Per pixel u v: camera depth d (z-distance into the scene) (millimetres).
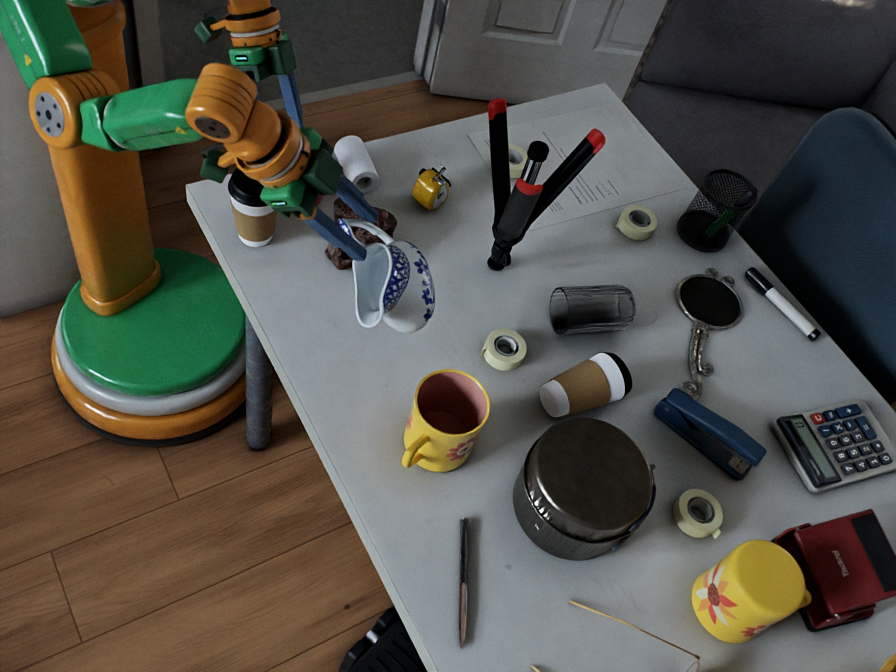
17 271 1765
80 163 1372
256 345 1452
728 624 934
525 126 1398
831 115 1297
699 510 1051
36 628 1513
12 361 1796
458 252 1217
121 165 1447
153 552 1628
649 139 1438
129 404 1641
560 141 1393
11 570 1561
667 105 1973
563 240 1269
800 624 991
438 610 921
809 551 992
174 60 2404
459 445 956
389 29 2664
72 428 1737
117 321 1688
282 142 858
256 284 1119
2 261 1723
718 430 1065
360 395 1053
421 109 2485
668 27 1911
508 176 1109
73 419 1749
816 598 997
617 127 1439
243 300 1118
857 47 1914
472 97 2538
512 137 1377
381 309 907
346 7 2686
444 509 988
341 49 2567
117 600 1567
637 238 1294
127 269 1641
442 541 966
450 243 1224
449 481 1009
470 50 2403
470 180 1305
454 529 976
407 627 931
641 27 2370
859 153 1259
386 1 2742
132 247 1611
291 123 808
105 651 1514
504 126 1064
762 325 1245
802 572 1013
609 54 2436
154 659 1522
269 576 1642
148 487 1697
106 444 1731
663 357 1177
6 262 1731
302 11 2633
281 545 1680
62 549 1600
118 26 1251
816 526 1004
